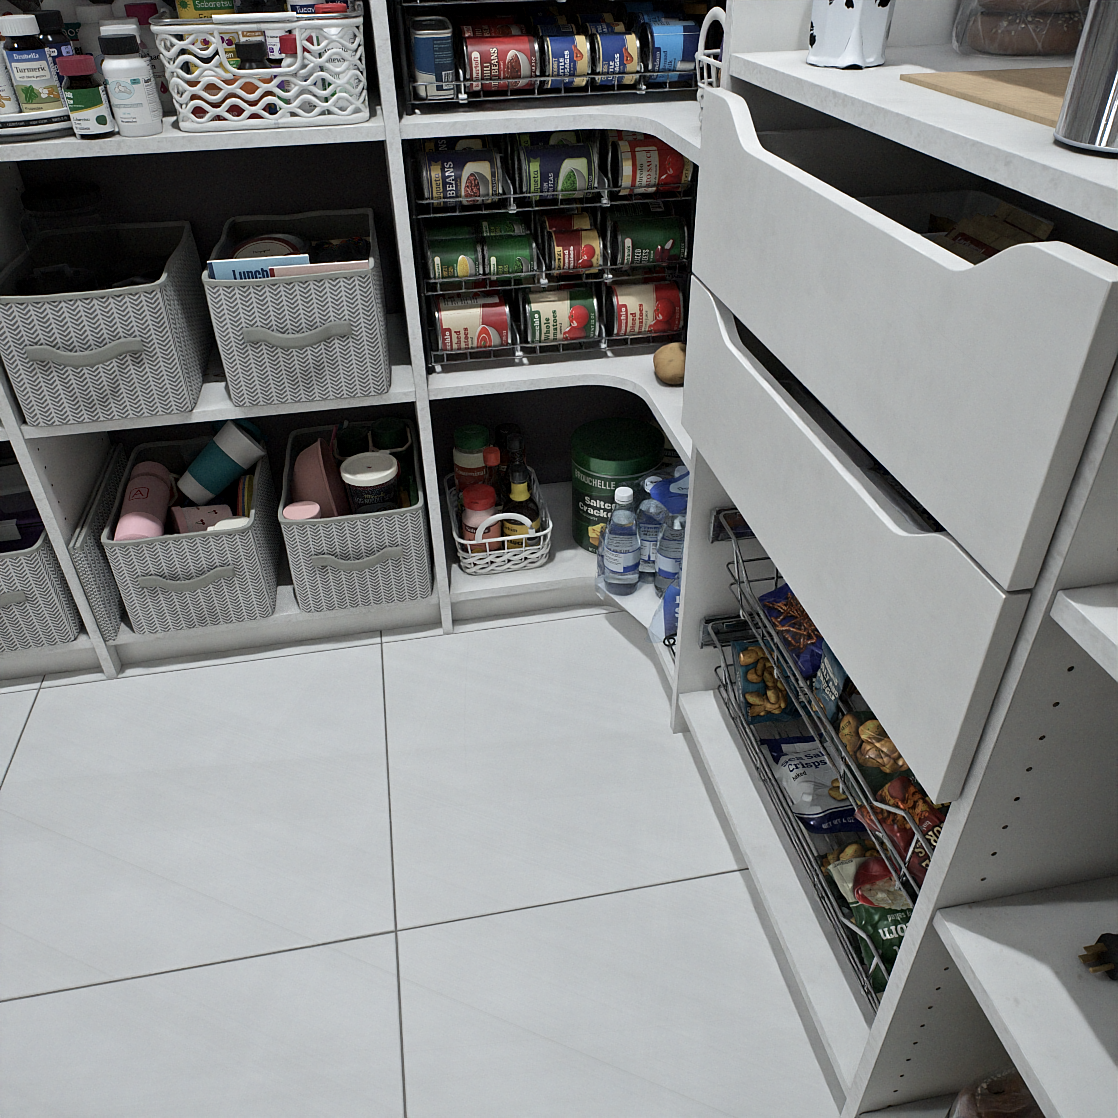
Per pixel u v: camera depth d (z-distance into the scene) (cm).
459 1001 113.9
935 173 101.6
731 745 135.9
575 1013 112.4
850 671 78.1
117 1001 114.8
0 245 136.6
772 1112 102.8
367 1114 103.4
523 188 133.7
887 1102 93.9
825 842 121.5
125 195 152.2
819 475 79.4
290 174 155.0
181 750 149.3
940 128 60.3
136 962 118.9
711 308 101.2
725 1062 107.3
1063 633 57.3
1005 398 53.6
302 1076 106.9
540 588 170.8
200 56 114.0
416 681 161.7
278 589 169.6
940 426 60.5
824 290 74.3
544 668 163.9
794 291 79.9
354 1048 109.4
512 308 172.8
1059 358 48.8
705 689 145.6
